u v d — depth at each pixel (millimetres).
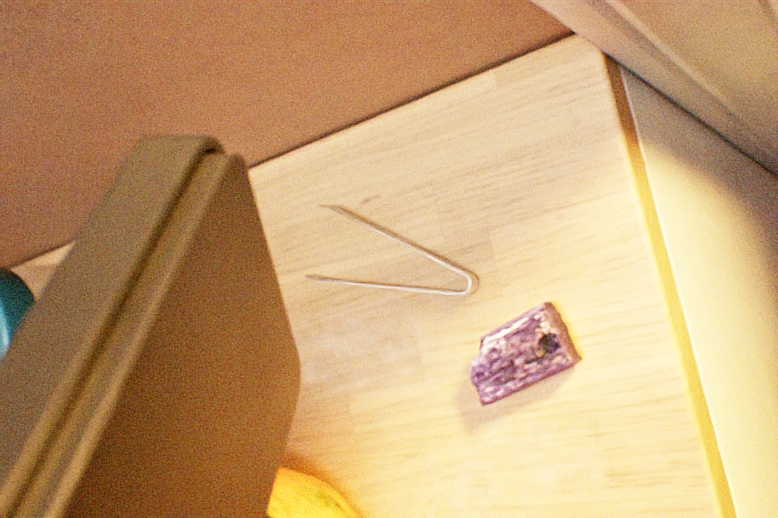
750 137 729
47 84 374
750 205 748
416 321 488
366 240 510
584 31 384
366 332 509
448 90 479
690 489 396
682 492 398
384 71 442
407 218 493
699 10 400
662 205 452
